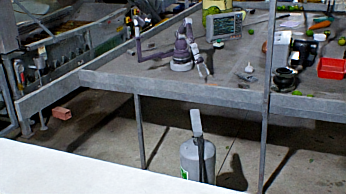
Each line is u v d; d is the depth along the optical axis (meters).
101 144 3.165
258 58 2.847
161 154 2.987
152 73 2.676
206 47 3.149
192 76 2.588
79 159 0.717
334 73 2.394
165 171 2.783
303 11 4.118
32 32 4.320
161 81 2.375
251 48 3.068
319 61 2.559
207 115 3.536
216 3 3.661
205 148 1.938
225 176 2.695
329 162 2.784
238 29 3.256
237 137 3.160
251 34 3.402
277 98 2.114
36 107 2.312
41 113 3.387
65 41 3.715
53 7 5.670
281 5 4.251
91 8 4.993
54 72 3.542
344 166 2.732
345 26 3.511
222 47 3.094
